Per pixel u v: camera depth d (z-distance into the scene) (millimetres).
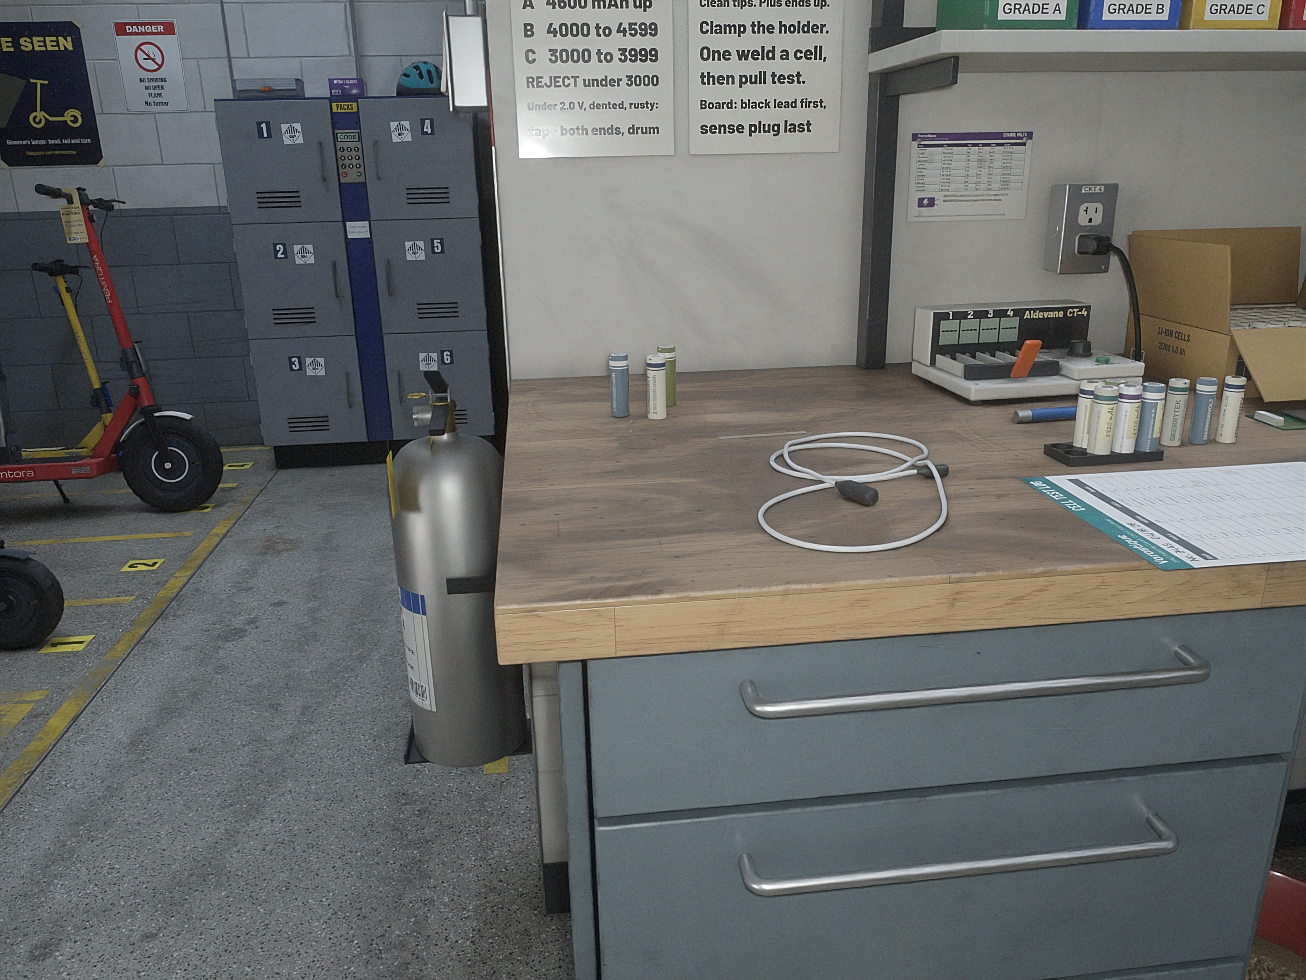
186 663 2518
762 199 1324
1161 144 1365
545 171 1280
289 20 4015
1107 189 1329
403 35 4083
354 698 2335
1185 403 967
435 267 3924
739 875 787
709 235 1331
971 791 792
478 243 3915
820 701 702
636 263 1331
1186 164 1378
